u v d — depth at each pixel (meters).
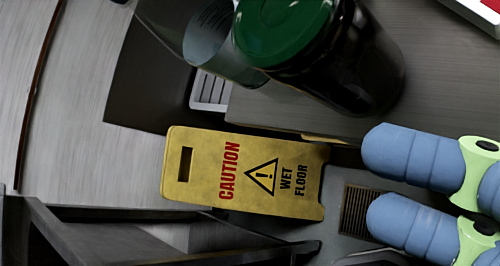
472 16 0.299
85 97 0.770
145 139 1.023
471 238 0.079
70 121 0.729
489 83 0.307
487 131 0.301
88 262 0.436
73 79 0.718
